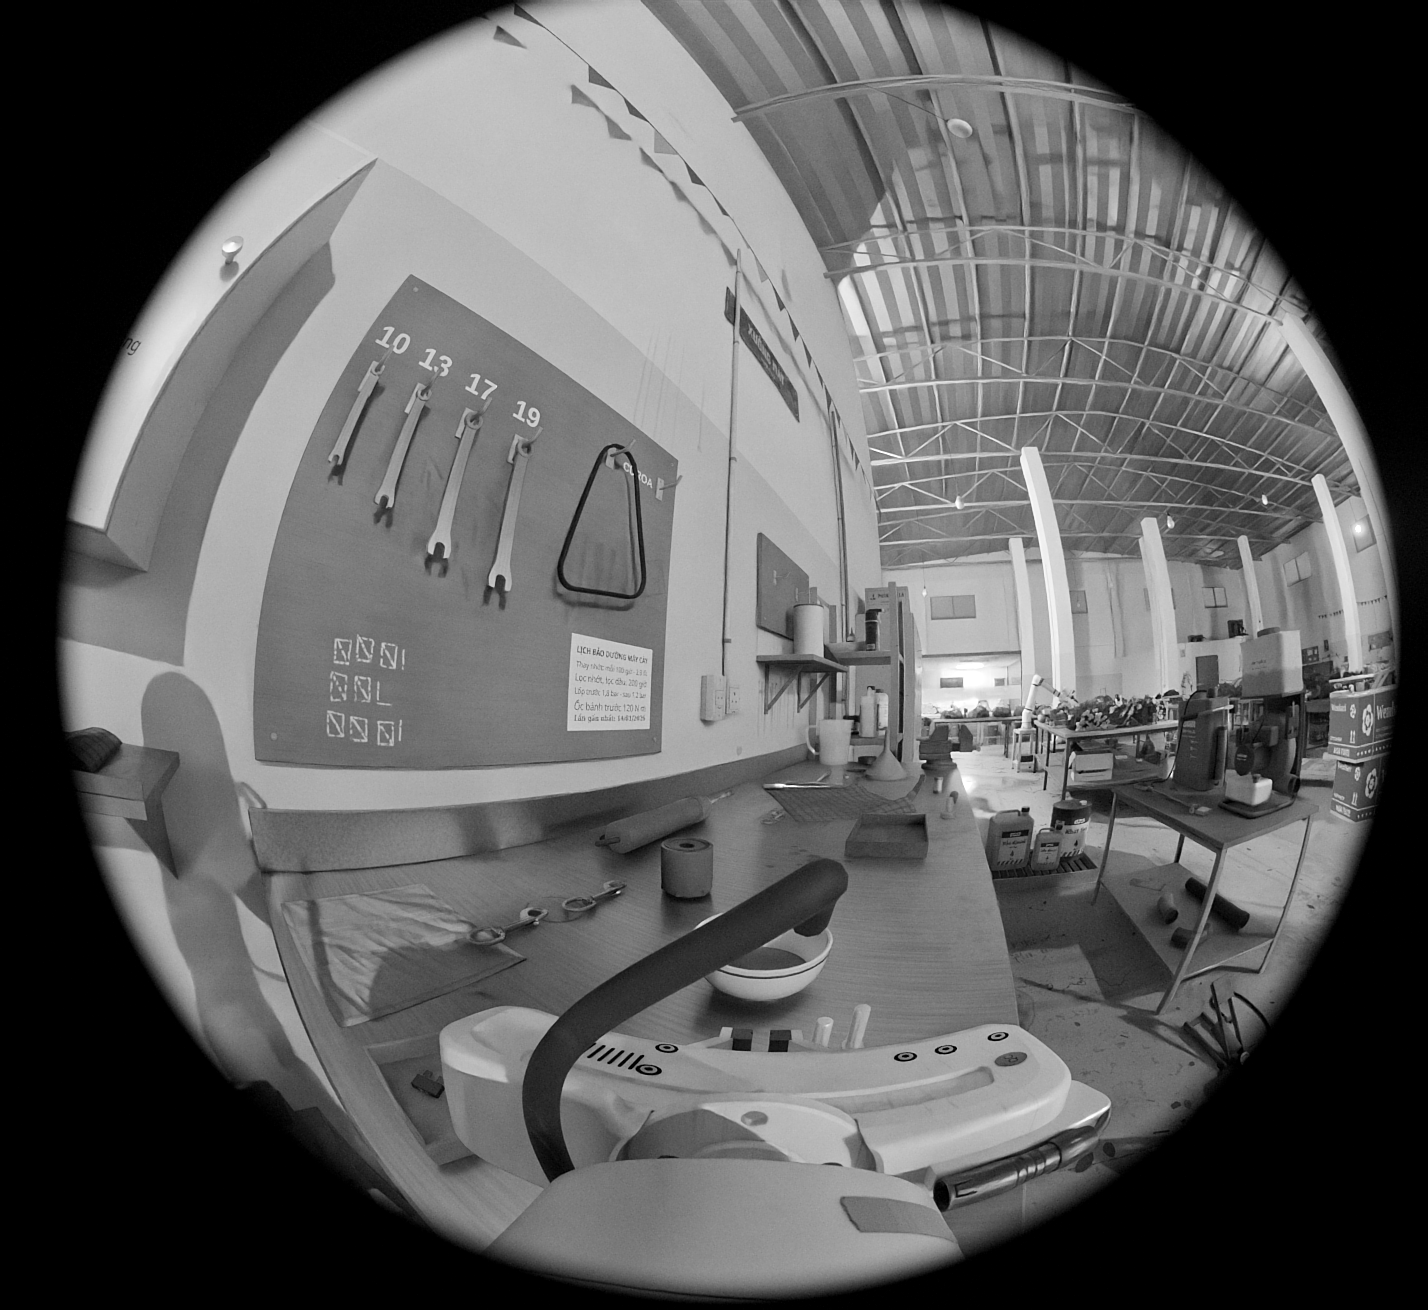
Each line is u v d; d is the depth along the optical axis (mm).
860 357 7608
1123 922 976
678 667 1074
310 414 287
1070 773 3371
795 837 761
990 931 315
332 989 119
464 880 413
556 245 618
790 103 1615
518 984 238
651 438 992
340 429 326
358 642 385
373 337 328
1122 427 7394
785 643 1773
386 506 394
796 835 774
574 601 746
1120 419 7148
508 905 381
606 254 772
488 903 372
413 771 455
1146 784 1168
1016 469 11351
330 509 336
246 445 207
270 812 234
